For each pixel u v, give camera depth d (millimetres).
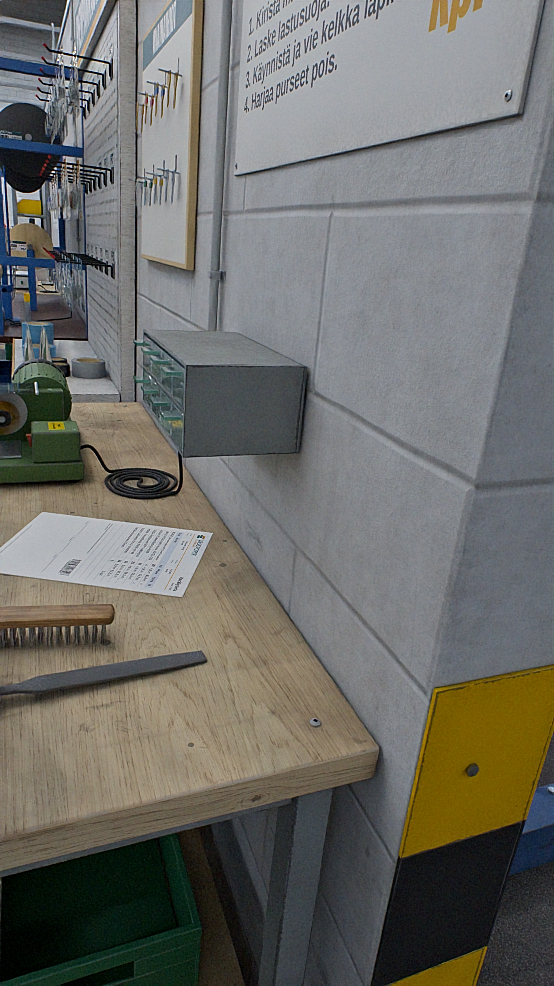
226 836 1216
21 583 856
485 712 573
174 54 1183
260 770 585
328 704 678
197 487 1240
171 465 1347
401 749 597
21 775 558
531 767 632
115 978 1009
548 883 1490
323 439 718
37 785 550
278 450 764
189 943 942
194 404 706
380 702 630
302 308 752
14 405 1214
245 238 926
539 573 538
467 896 679
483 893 689
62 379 1355
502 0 417
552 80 388
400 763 600
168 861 1149
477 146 454
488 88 434
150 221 1481
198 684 691
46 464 1166
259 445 753
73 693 662
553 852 1530
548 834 1490
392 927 649
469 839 640
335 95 638
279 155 780
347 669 694
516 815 655
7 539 972
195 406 707
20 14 10156
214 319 1058
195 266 1197
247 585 900
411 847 609
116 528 1036
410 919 656
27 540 971
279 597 877
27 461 1170
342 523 685
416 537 554
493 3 425
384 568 608
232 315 1003
